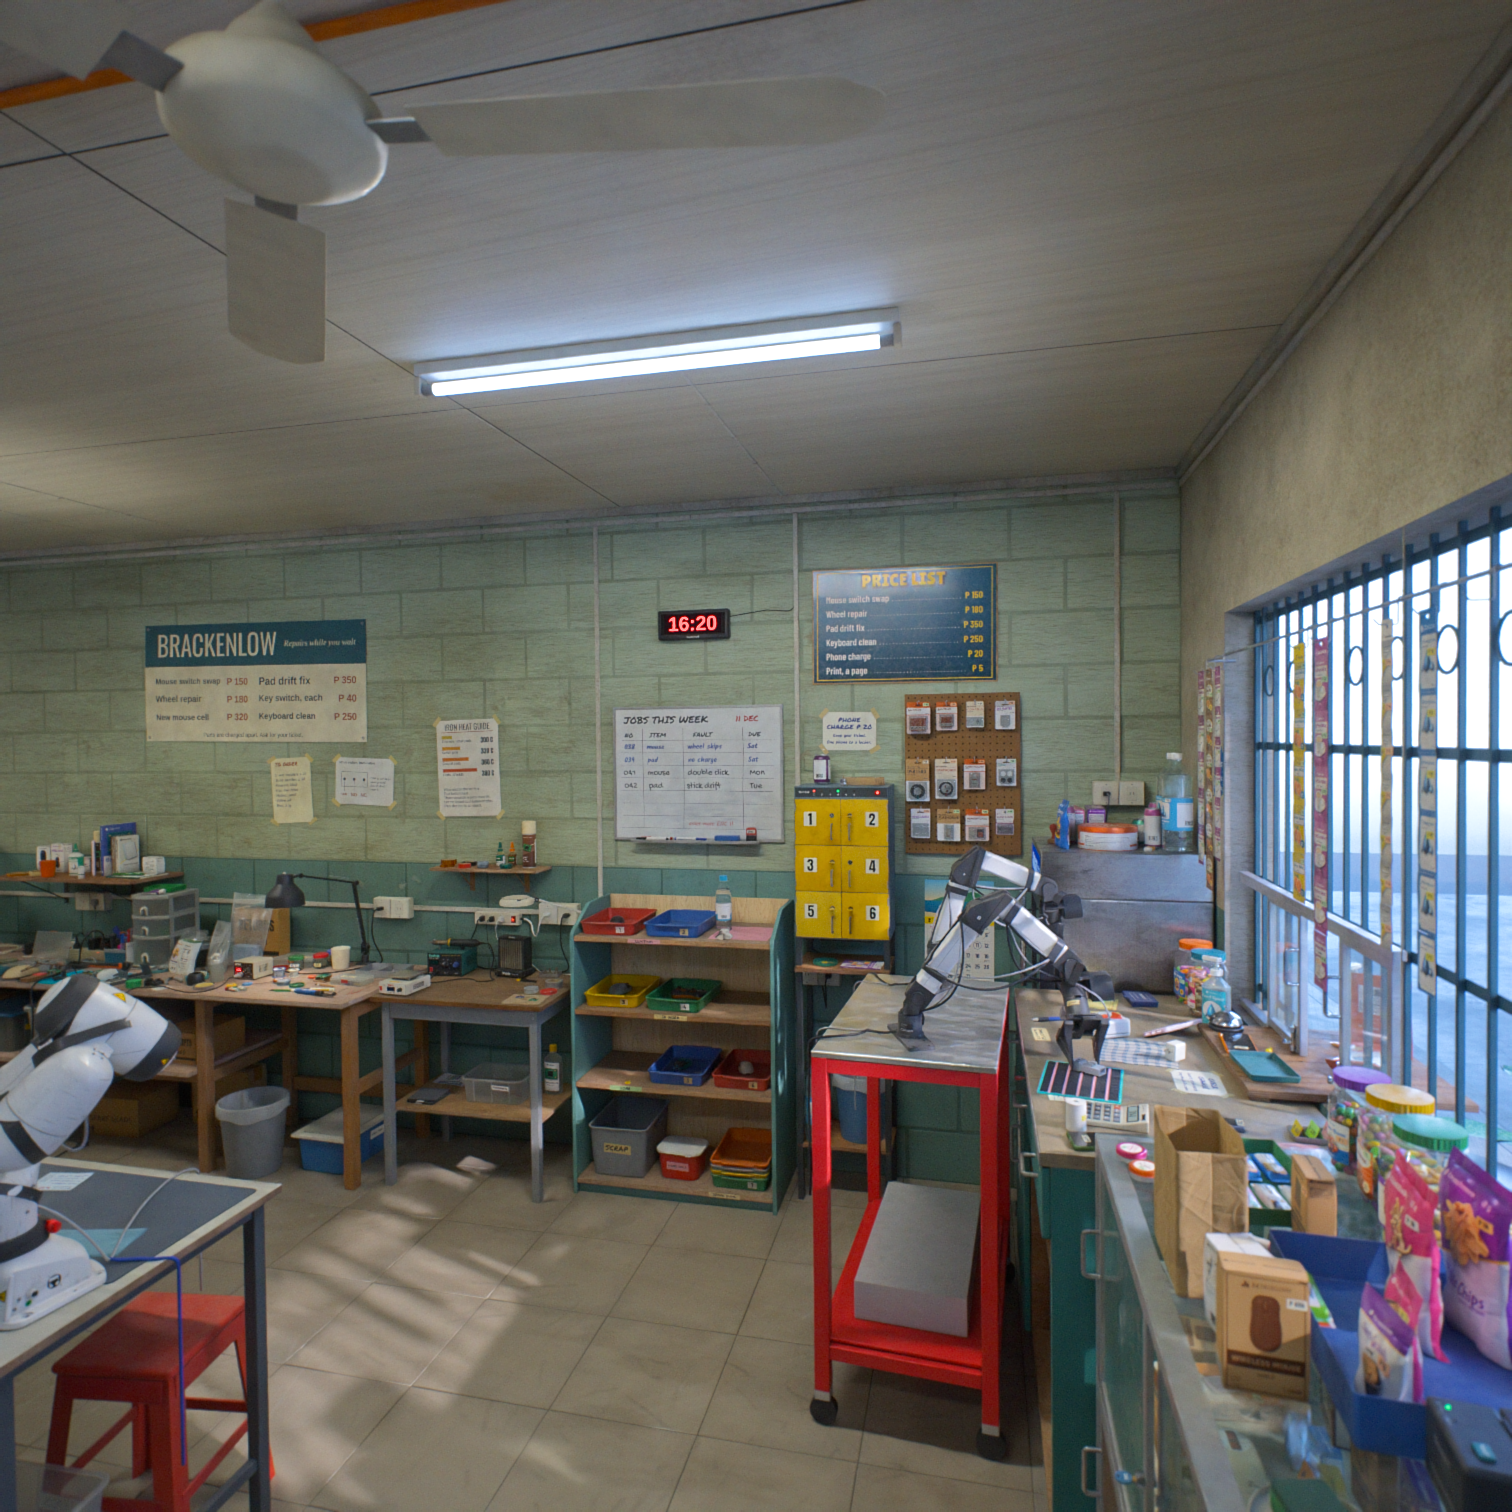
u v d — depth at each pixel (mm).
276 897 3730
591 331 2206
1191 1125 1410
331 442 3005
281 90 849
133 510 3855
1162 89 1397
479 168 1572
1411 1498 1089
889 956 3429
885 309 2101
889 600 3646
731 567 3798
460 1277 3043
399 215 1710
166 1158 3937
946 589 3594
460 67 1334
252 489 3554
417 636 4141
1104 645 3473
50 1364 2638
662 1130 3787
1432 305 1530
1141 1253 1386
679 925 3508
